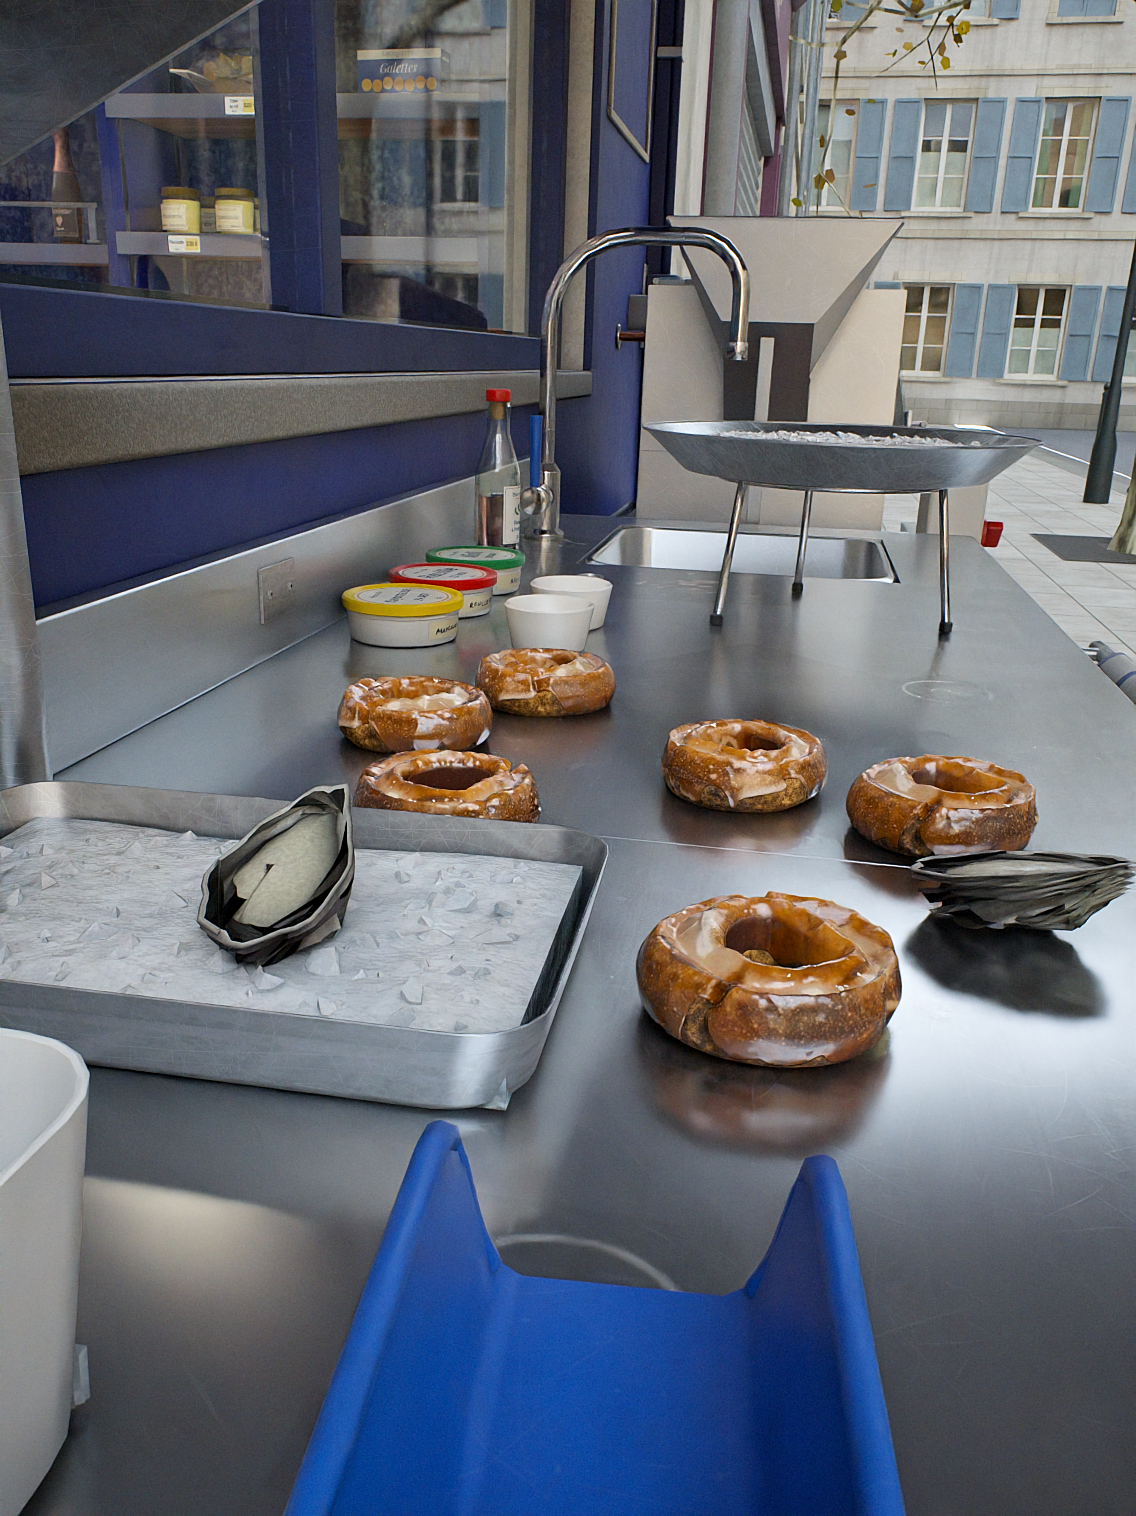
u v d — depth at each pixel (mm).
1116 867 484
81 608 659
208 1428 262
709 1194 339
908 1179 348
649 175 2810
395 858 496
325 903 405
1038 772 706
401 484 1248
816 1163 266
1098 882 482
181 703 778
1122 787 685
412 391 1213
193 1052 373
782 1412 247
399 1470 221
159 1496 246
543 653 831
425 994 391
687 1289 304
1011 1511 249
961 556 1514
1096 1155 362
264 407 884
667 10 2724
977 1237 326
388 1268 228
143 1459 254
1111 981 466
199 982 396
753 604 1172
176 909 444
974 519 1739
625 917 506
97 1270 305
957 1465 259
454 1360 260
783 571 1675
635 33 2439
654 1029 422
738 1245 320
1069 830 618
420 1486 230
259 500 922
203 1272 305
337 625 1025
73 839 503
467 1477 246
